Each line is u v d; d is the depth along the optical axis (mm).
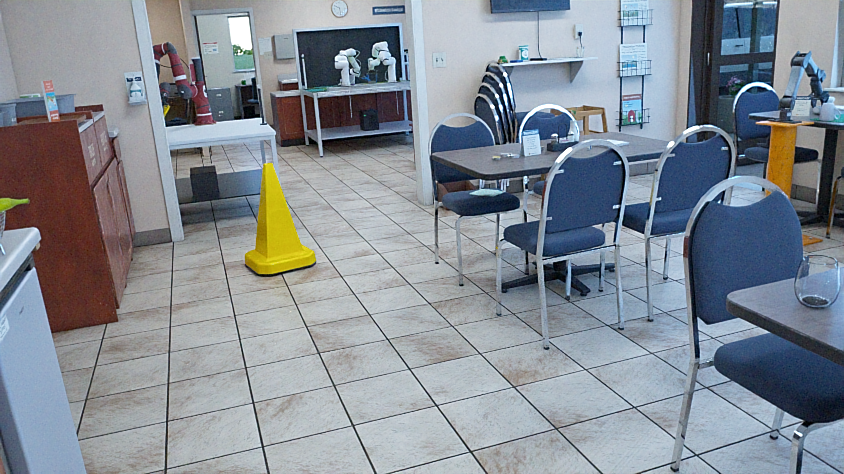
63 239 3406
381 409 2580
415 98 5498
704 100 6209
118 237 4007
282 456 2317
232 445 2400
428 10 5307
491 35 5536
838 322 1359
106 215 3704
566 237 3005
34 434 1671
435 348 3063
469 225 5036
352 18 11727
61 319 3503
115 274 3691
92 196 3410
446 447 2312
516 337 3121
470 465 2204
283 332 3340
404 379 2798
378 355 3029
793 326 1355
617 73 6026
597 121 6085
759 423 2323
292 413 2589
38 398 1758
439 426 2441
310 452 2331
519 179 5971
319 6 11490
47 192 3325
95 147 3781
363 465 2240
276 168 5486
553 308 3422
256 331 3374
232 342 3260
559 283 3759
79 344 3343
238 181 6096
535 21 5633
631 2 5856
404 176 7028
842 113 4315
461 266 3782
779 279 1964
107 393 2830
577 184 2828
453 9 5372
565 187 2810
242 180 6132
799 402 1621
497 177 3072
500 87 5228
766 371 1745
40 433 1723
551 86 5840
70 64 4572
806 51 4900
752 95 4858
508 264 4124
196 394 2779
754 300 1495
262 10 11201
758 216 1922
